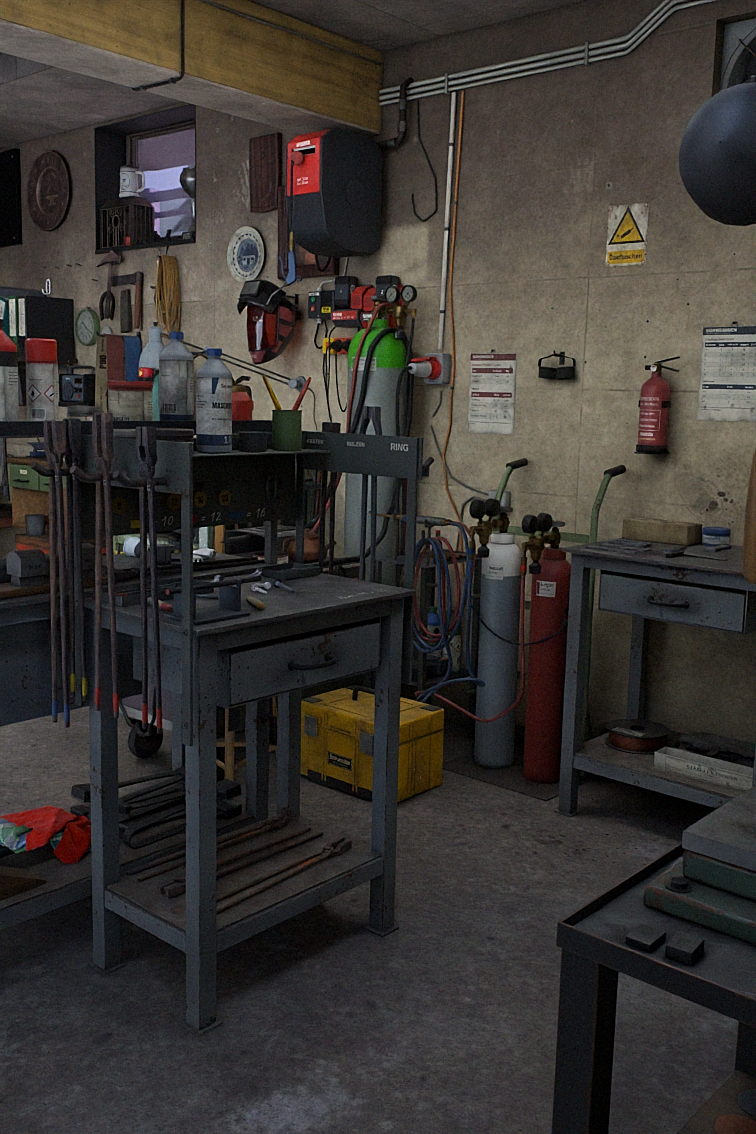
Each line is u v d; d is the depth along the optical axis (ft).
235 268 16.034
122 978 7.869
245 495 8.654
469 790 11.789
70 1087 6.629
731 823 4.358
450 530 13.896
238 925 7.382
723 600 9.807
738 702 11.525
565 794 11.148
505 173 12.820
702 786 10.195
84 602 7.515
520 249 12.784
